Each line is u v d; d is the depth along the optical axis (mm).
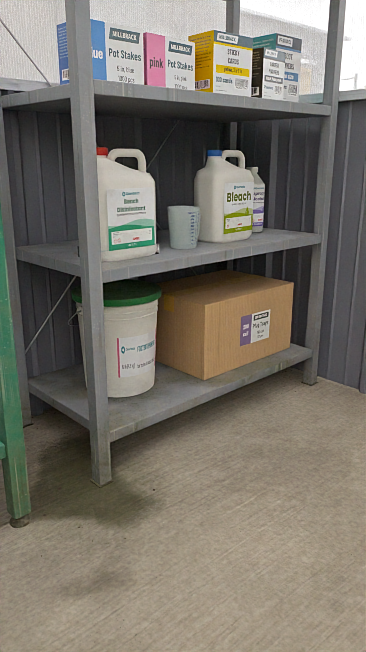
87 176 1133
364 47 1686
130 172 1308
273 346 1857
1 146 1419
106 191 1262
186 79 1387
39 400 1718
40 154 1560
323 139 1715
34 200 1579
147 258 1361
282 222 2012
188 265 1396
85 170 1126
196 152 1974
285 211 1988
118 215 1296
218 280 1892
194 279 1908
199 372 1652
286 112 1547
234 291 1736
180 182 1952
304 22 1817
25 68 1509
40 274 1645
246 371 1714
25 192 1555
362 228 1781
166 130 1857
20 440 1154
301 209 1938
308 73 1845
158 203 1900
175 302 1668
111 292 1509
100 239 1190
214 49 1391
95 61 1176
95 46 1168
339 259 1867
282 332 1876
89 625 949
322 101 1769
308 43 1822
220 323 1638
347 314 1888
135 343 1486
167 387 1595
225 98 1358
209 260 1446
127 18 1695
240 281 1874
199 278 1924
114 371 1499
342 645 910
